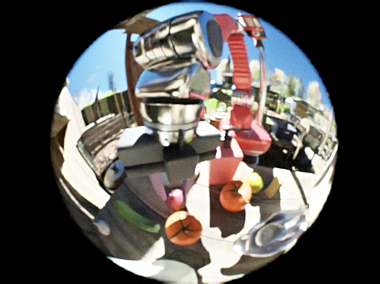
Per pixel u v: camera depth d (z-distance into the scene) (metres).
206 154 0.121
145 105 0.058
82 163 0.385
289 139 0.922
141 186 0.257
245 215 0.155
